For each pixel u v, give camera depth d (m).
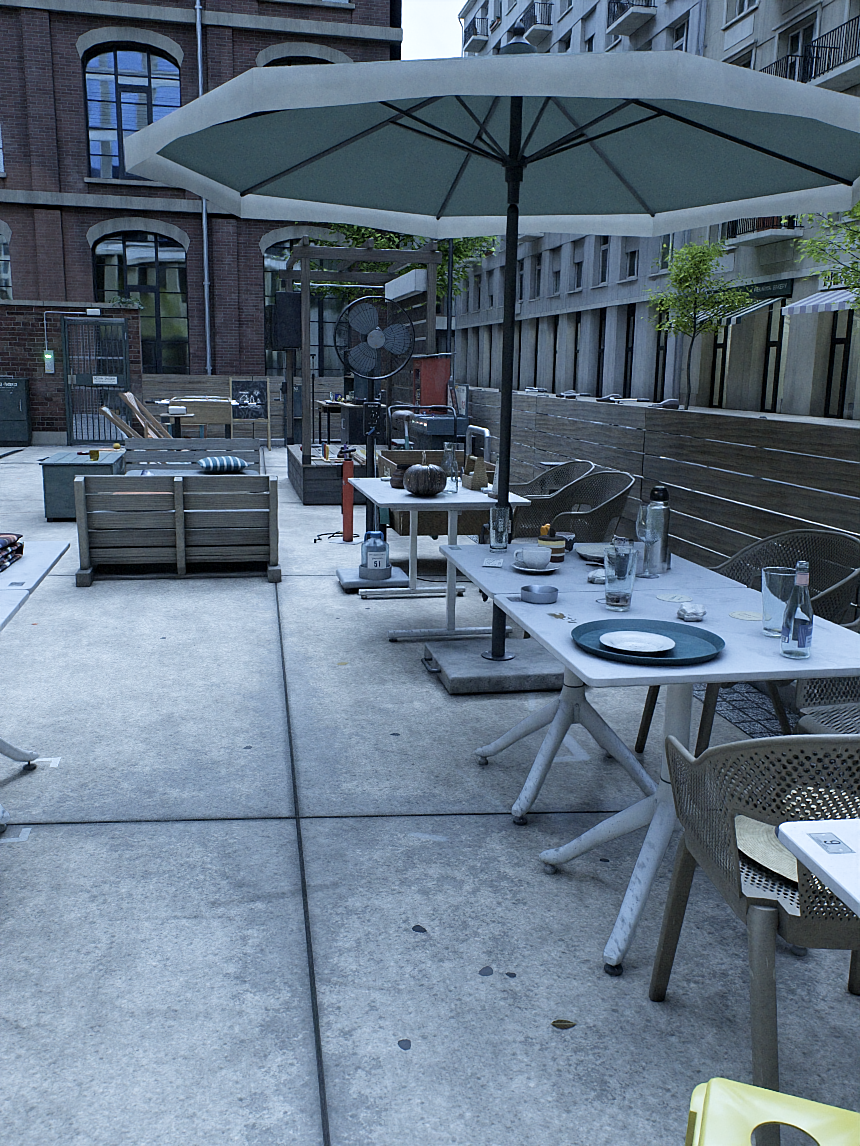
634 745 3.647
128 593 5.897
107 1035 2.036
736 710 4.039
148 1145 1.756
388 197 5.146
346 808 3.084
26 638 4.907
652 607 2.572
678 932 2.112
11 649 4.717
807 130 3.762
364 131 4.413
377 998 2.165
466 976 2.248
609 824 2.572
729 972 2.285
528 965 2.293
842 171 4.226
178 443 9.164
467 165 4.898
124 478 6.080
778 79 2.824
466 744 3.625
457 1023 2.088
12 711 3.887
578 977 2.253
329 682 4.306
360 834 2.915
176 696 4.091
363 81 2.767
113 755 3.469
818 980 2.264
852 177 4.273
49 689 4.153
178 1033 2.044
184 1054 1.983
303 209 5.056
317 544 7.627
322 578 6.410
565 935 2.417
